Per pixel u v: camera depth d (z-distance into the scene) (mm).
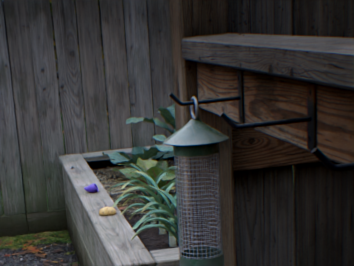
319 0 1537
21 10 4854
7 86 4974
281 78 1031
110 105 5064
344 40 917
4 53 4917
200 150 1192
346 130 854
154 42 4977
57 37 4917
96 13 4897
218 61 1220
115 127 5107
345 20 1552
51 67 4966
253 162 1577
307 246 1678
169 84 5058
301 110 976
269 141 1568
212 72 1357
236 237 1657
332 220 1666
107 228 3244
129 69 5010
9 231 5237
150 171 3984
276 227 1659
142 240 3355
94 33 4930
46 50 4934
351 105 835
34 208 5209
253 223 1652
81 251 4287
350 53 767
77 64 4973
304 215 1658
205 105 1429
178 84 1509
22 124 5049
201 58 1319
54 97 5020
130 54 4985
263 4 1529
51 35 4912
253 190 1632
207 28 1446
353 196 1655
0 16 4853
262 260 1677
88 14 4895
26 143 5085
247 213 1645
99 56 4972
